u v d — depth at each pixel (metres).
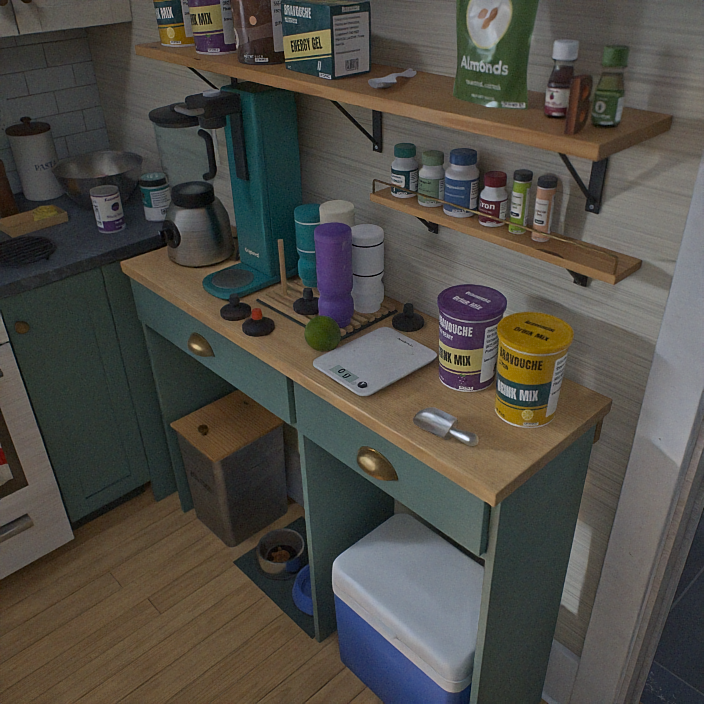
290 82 1.282
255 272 1.699
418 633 1.495
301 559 2.080
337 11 1.204
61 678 1.820
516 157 1.230
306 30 1.258
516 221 1.211
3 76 2.098
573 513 1.372
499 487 1.090
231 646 1.887
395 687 1.655
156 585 2.063
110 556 2.160
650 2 0.974
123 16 1.958
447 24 1.229
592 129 0.952
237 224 1.682
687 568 2.070
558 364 1.145
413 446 1.187
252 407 2.150
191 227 1.718
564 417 1.233
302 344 1.458
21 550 2.021
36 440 1.913
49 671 1.837
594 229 1.173
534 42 1.123
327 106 1.534
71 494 2.099
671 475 1.227
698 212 1.018
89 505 2.161
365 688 1.783
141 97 2.118
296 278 1.716
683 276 1.072
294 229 1.664
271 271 1.665
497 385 1.217
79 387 1.990
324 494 1.641
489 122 1.001
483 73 1.050
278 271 1.680
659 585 1.369
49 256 1.835
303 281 1.647
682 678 1.780
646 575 1.358
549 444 1.173
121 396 2.090
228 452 1.979
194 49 1.563
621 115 1.010
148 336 1.944
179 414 2.128
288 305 1.572
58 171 2.114
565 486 1.284
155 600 2.018
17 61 2.109
